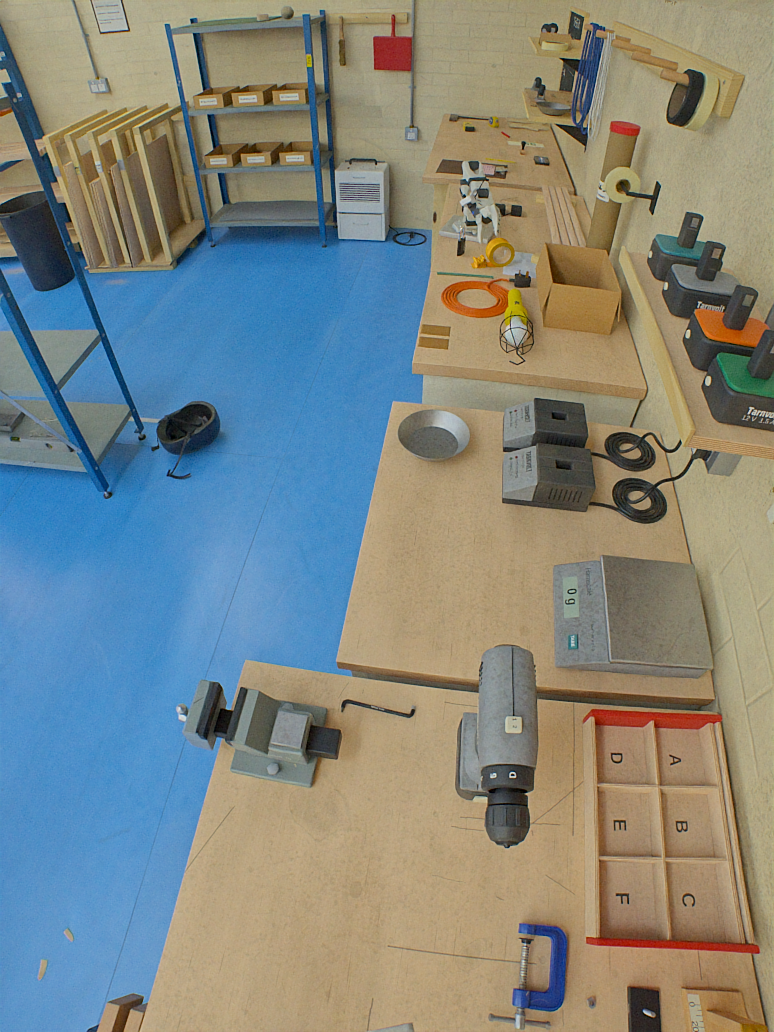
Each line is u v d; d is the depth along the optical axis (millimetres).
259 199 3856
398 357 2817
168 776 1519
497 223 1501
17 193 3649
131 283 3475
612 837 645
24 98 3263
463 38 2836
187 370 2785
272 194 3815
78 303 3342
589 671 804
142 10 2872
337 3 2766
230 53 3041
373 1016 526
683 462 1014
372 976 553
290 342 2921
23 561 2015
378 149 3466
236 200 3878
